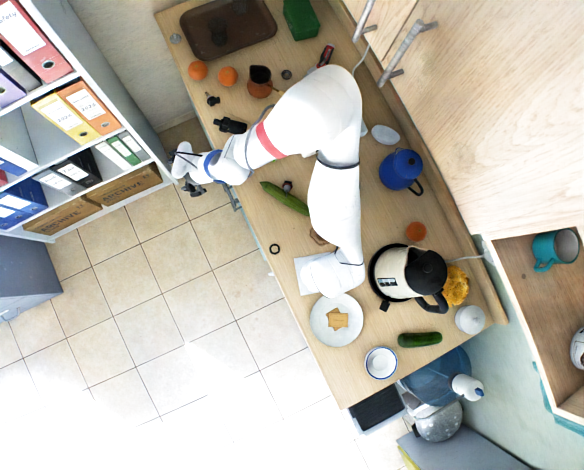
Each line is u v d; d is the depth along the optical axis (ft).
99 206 6.048
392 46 1.901
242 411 6.242
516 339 3.571
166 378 6.221
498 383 4.285
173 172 2.789
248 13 3.900
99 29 3.707
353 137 1.746
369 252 3.695
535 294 1.934
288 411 6.293
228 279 6.485
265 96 3.759
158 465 6.029
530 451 4.018
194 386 6.239
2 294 4.532
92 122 3.567
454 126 1.736
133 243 6.446
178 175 2.794
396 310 3.647
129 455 6.014
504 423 4.492
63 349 6.149
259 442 6.197
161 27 3.829
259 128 1.822
